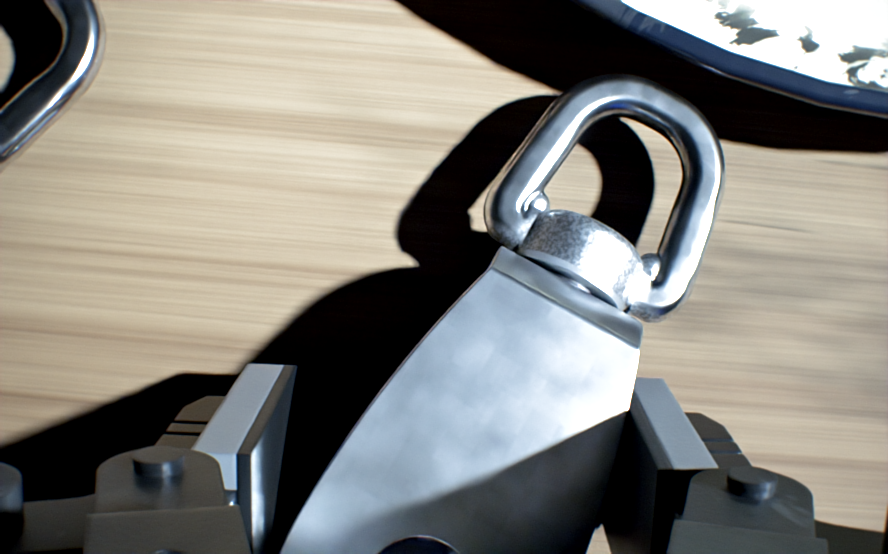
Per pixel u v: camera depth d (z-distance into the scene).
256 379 0.139
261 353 0.158
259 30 0.164
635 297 0.146
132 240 0.159
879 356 0.162
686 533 0.084
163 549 0.078
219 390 0.157
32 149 0.160
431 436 0.130
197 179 0.160
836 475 0.159
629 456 0.132
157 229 0.159
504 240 0.148
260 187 0.161
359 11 0.165
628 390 0.134
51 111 0.149
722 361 0.160
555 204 0.162
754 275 0.162
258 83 0.163
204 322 0.158
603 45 0.166
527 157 0.149
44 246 0.158
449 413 0.131
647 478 0.119
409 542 0.125
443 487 0.129
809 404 0.160
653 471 0.116
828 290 0.162
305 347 0.158
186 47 0.163
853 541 0.106
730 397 0.160
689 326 0.161
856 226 0.164
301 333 0.158
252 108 0.162
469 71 0.164
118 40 0.163
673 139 0.154
